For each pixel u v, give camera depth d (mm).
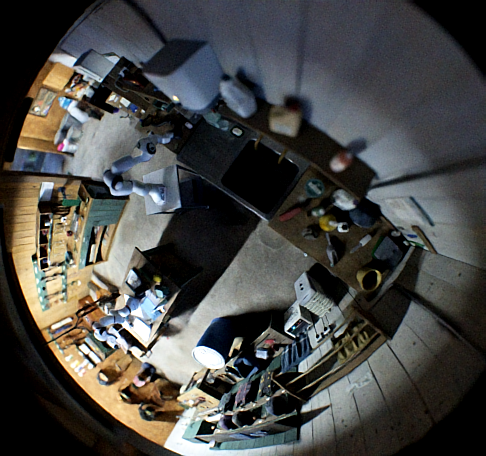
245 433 772
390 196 867
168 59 507
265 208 1746
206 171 1485
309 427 624
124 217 2733
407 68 171
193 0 200
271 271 2377
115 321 1473
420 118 279
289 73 514
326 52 310
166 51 505
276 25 280
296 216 1385
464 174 247
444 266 682
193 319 2667
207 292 2566
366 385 648
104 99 2168
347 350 965
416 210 707
